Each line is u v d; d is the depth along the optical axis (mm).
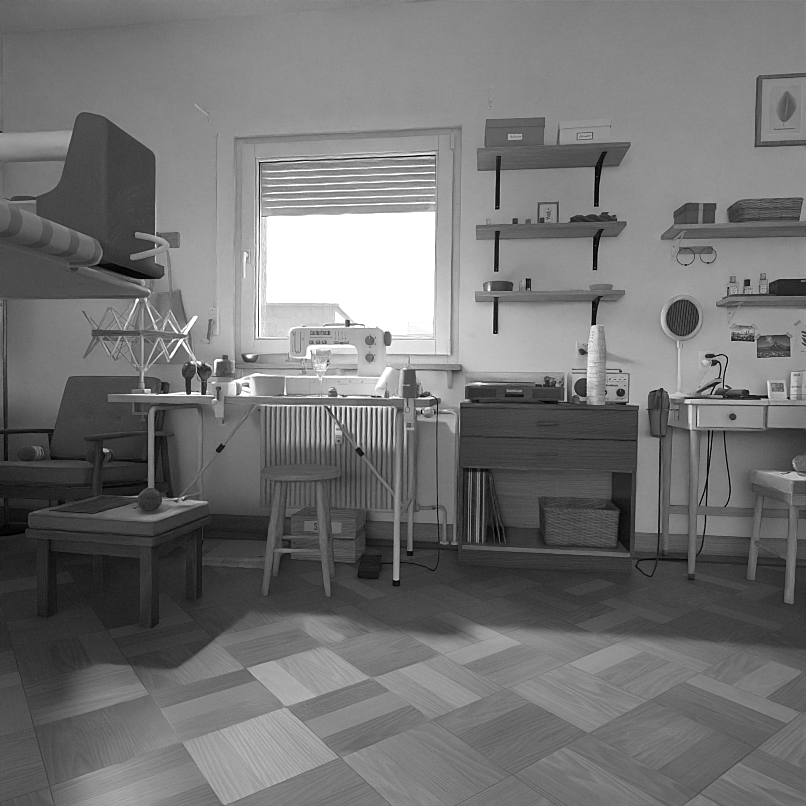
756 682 1631
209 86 3214
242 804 1129
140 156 609
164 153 3259
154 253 595
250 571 2556
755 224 2674
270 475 2250
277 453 3083
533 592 2335
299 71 3144
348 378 2499
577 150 2752
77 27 3299
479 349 3054
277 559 2478
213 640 1857
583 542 2633
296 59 3144
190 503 2185
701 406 2460
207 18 3204
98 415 3073
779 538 2877
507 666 1707
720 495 2914
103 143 555
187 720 1411
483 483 2682
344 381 2501
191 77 3227
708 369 2807
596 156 2820
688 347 2915
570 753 1301
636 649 1830
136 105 3274
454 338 3094
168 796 1149
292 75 3150
